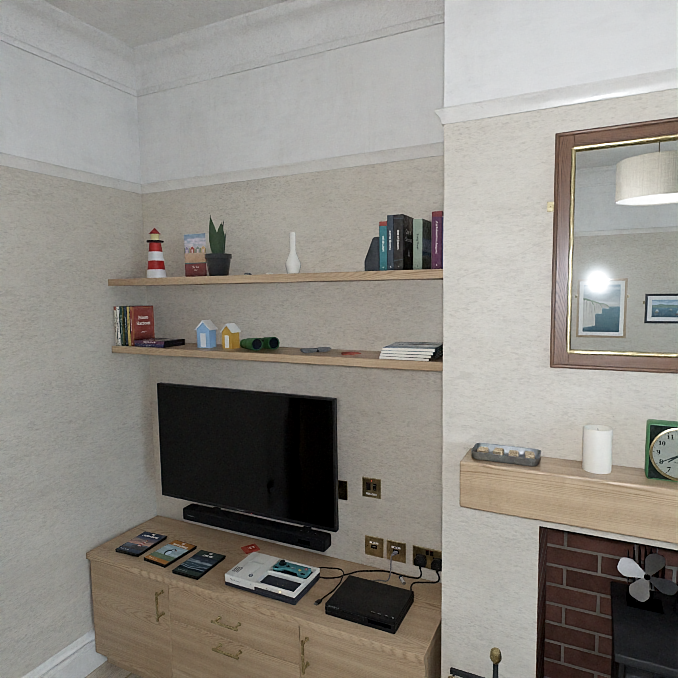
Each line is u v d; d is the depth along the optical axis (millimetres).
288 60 2207
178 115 2495
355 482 2249
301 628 1901
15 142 2066
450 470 1684
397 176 2045
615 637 1485
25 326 2124
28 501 2156
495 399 1600
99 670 2446
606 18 1382
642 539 1456
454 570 1708
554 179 1455
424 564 2112
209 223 2260
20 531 2130
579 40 1415
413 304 2063
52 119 2203
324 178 2185
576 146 1419
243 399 2286
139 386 2669
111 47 2321
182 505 2713
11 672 2113
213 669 2114
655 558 1565
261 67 2271
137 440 2667
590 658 1887
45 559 2232
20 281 2100
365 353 2064
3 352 2047
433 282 2019
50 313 2220
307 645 1896
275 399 2211
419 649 1707
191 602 2135
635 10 1353
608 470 1395
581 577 1875
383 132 2054
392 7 1948
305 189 2229
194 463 2446
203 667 2138
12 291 2072
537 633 1637
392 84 2020
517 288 1543
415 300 2057
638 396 1429
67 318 2292
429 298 2032
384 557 2220
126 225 2566
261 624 1983
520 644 1634
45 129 2176
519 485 1444
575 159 1426
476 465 1493
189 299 2568
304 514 2198
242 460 2318
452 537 1701
